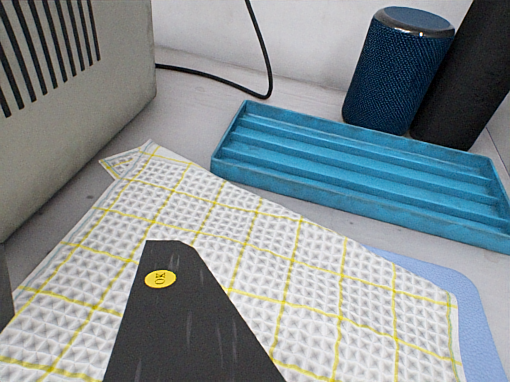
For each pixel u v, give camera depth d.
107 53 0.318
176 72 0.511
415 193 0.378
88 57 0.294
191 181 0.331
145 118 0.415
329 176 0.363
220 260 0.265
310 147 0.414
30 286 0.241
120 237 0.278
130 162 0.351
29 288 0.240
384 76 0.398
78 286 0.244
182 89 0.478
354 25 0.496
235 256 0.268
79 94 0.294
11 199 0.254
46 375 0.202
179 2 0.529
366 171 0.388
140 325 0.080
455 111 0.410
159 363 0.071
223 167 0.346
